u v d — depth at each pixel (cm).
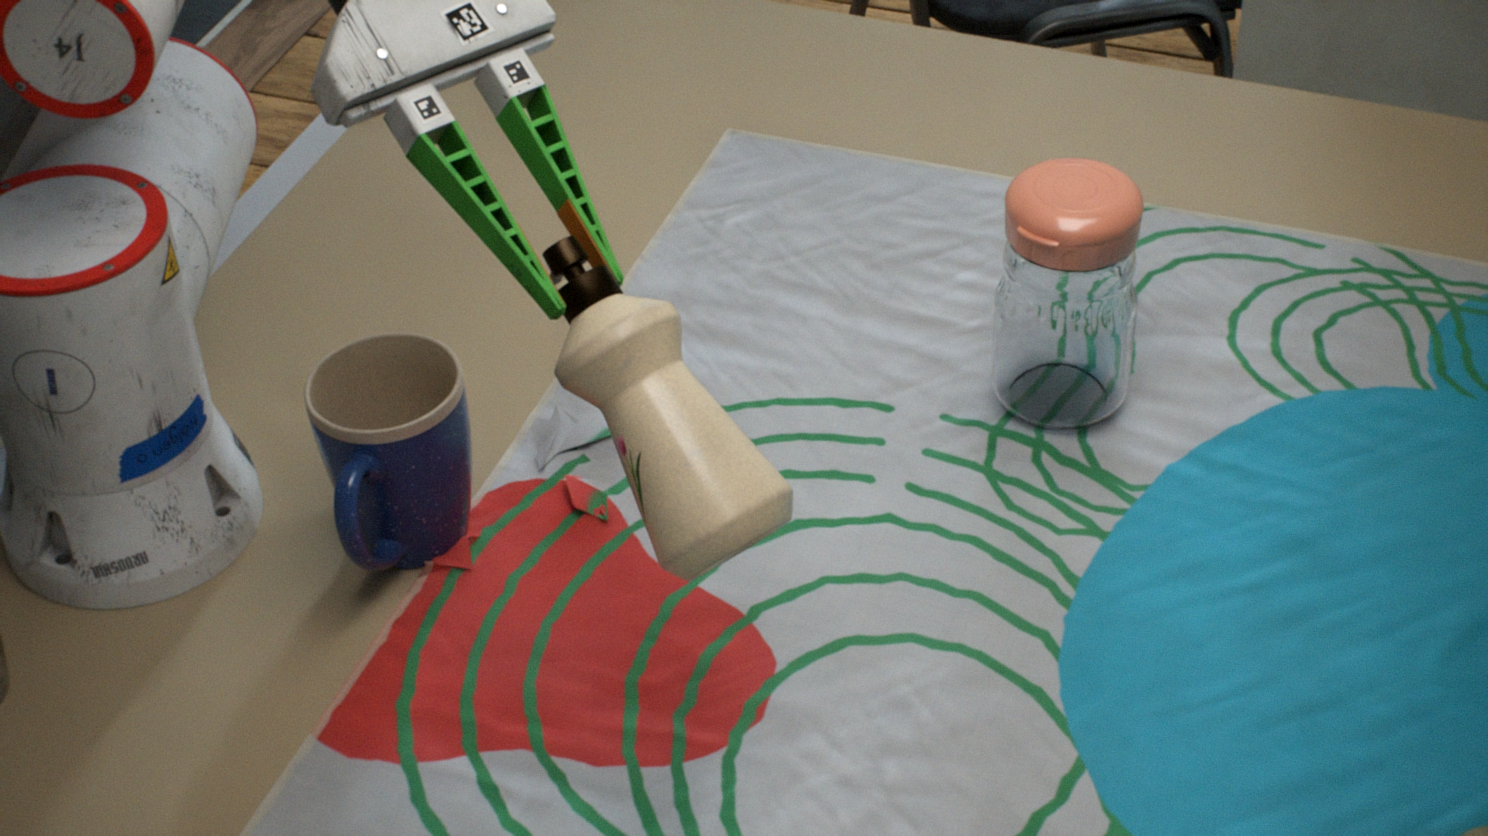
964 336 144.6
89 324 117.0
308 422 139.6
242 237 155.5
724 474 106.6
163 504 125.6
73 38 106.9
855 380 141.4
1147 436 136.7
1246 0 223.9
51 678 123.4
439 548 128.5
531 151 112.4
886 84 168.2
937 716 119.7
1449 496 132.0
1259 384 140.2
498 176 160.0
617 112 166.1
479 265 151.8
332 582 128.7
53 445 121.8
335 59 107.8
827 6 343.9
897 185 157.8
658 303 108.7
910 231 153.6
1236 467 134.3
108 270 116.2
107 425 121.2
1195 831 113.4
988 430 136.9
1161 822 113.8
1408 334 143.7
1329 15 221.8
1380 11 219.7
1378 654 122.4
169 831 115.0
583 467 135.5
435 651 124.2
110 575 126.0
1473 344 142.8
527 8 113.6
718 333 145.4
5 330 117.0
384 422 130.6
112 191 121.8
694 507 106.2
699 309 147.4
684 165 160.5
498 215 110.1
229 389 142.3
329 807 115.8
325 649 124.6
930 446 136.4
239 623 126.3
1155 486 133.2
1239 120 163.3
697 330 145.7
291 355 144.8
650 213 156.0
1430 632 123.6
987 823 114.1
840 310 147.0
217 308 148.8
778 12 176.6
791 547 129.9
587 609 126.4
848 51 171.9
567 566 129.1
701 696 121.2
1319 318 145.2
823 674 122.2
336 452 122.7
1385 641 123.1
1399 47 221.4
